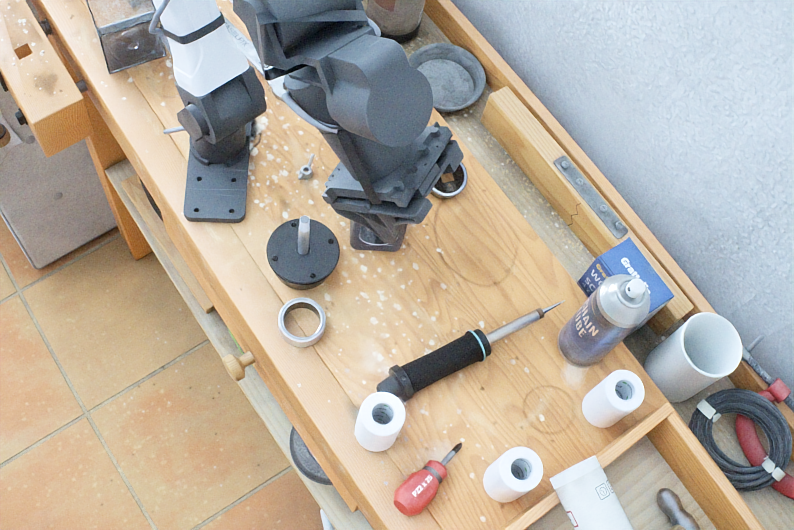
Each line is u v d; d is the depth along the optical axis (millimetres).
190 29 791
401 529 845
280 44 596
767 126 808
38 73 1008
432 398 903
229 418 1730
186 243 997
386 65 562
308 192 983
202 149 946
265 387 1356
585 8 954
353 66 561
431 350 924
